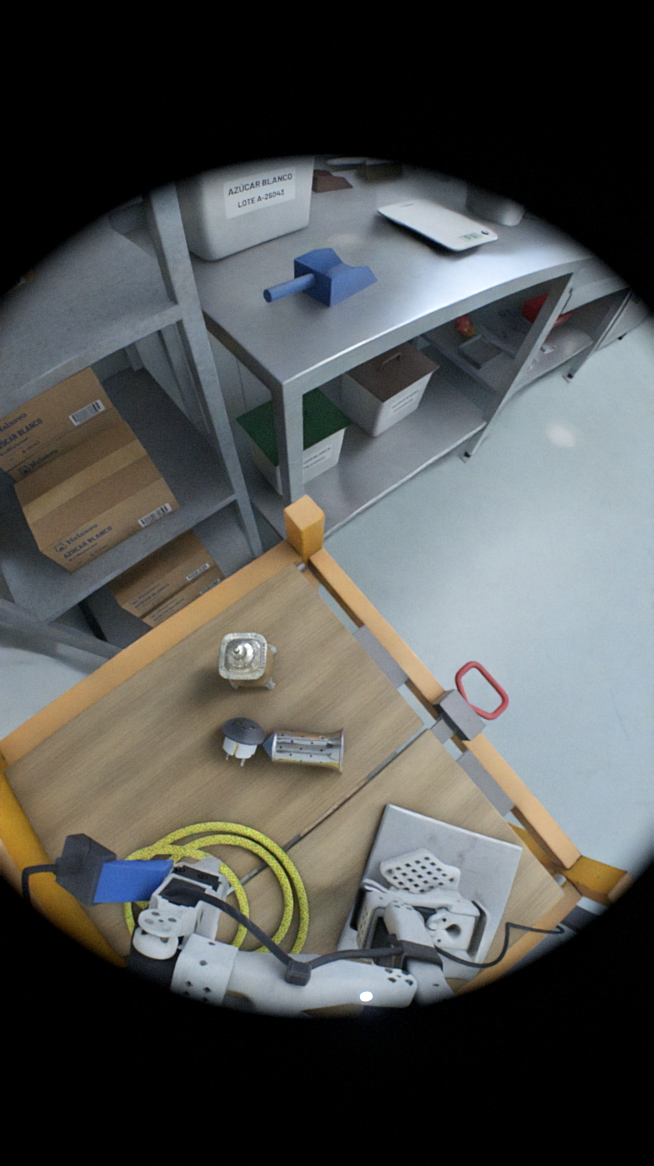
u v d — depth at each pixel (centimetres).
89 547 71.2
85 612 129.9
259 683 42.3
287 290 51.9
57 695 80.0
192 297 42.0
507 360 146.9
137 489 68.3
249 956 17.8
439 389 142.1
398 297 58.5
